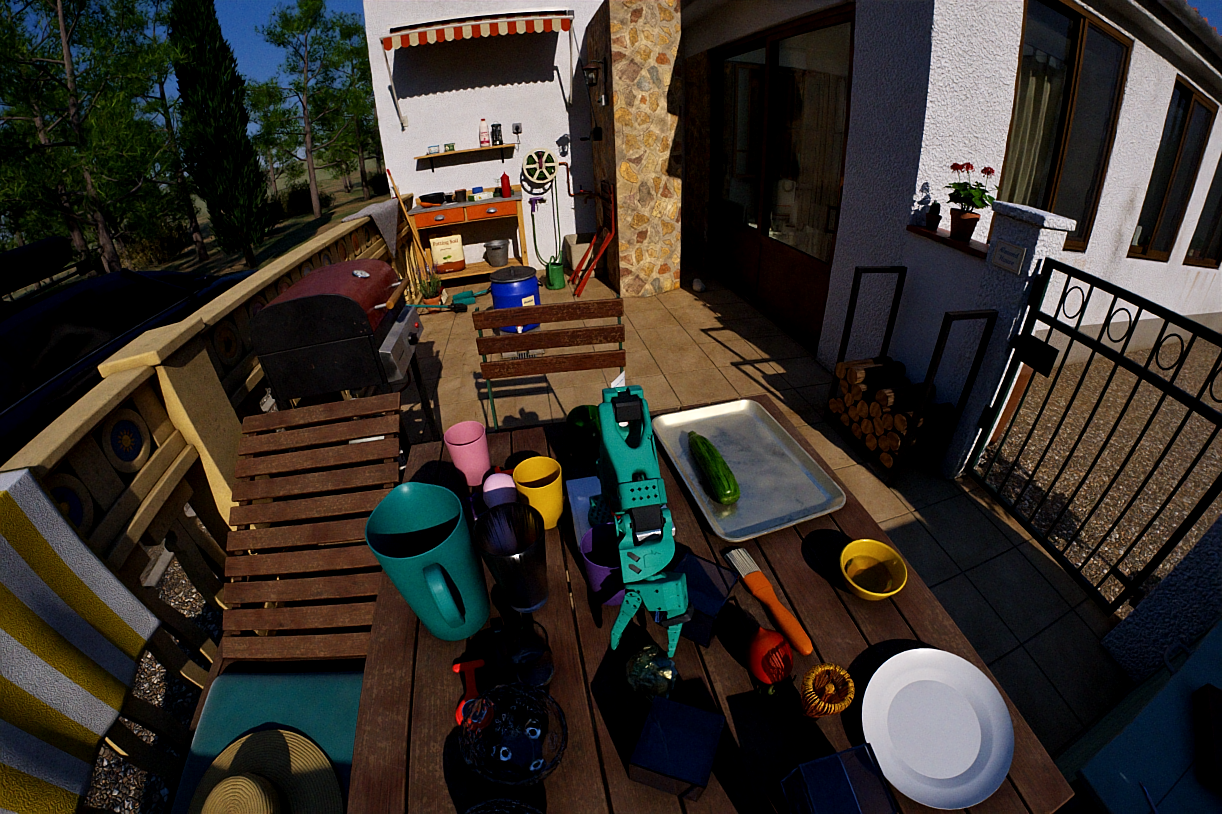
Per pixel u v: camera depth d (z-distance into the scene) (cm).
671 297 373.0
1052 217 108.0
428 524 56.0
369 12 293.5
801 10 199.6
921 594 55.6
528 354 290.3
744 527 69.9
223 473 108.8
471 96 357.3
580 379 261.6
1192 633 67.2
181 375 94.8
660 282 378.0
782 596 58.7
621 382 80.9
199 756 60.8
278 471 110.2
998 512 154.2
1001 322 136.3
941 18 124.8
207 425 104.3
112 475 71.9
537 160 384.1
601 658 52.7
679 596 46.7
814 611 56.0
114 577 63.5
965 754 35.6
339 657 91.1
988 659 104.7
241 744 64.3
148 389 87.1
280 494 107.2
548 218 435.5
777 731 43.0
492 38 332.1
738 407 97.5
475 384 262.2
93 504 66.2
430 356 298.3
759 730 43.4
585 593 61.3
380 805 36.0
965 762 34.8
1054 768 31.2
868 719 41.0
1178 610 72.3
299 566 99.0
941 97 144.0
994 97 145.7
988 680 41.1
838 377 198.8
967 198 141.8
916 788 33.4
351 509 107.5
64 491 58.1
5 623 37.1
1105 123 164.9
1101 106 164.6
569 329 128.7
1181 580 72.6
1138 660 82.3
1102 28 127.6
